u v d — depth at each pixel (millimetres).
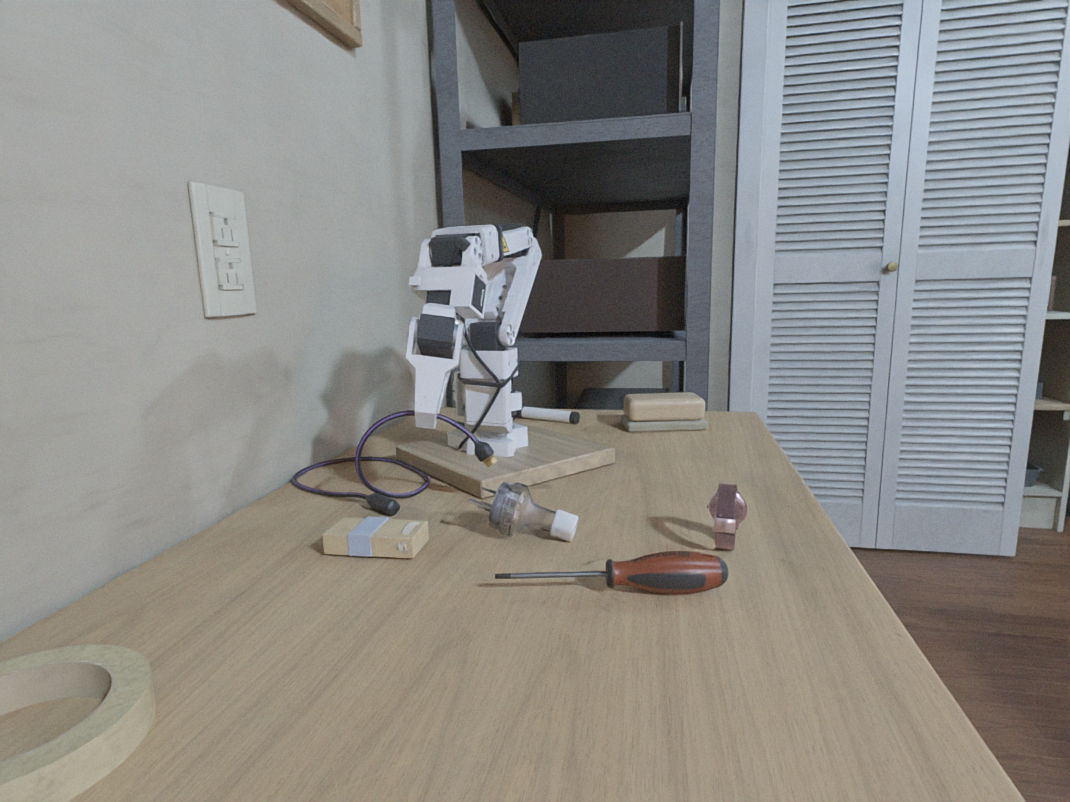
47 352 425
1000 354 2182
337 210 797
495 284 707
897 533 2351
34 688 319
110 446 474
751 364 2276
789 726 289
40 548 423
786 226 2238
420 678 331
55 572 433
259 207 644
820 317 2263
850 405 2304
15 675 314
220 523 555
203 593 429
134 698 291
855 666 332
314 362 749
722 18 2103
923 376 2250
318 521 553
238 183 612
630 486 623
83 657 325
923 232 2152
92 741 266
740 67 2119
